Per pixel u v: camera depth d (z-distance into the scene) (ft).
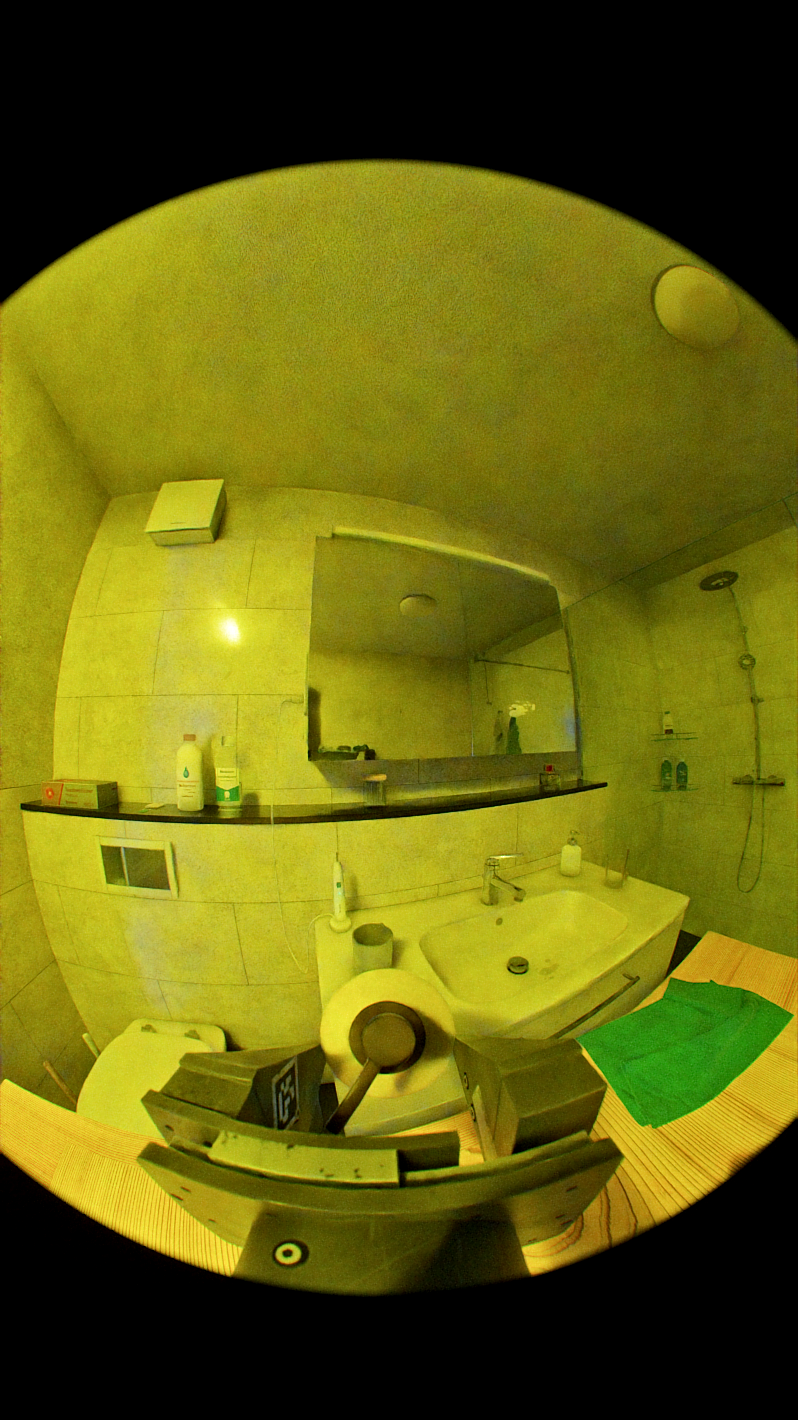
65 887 1.681
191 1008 1.878
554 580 4.127
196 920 2.034
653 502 2.562
